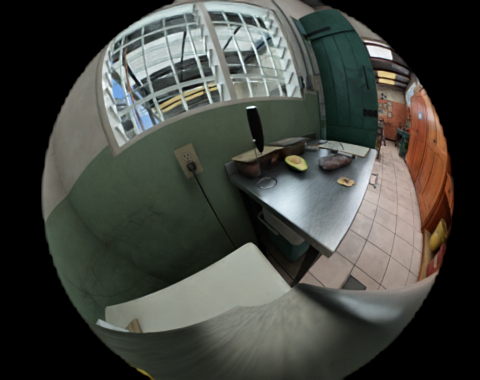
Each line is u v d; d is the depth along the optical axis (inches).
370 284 14.96
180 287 5.54
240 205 24.24
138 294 11.02
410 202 21.60
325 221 7.17
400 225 20.16
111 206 10.07
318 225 7.13
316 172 12.98
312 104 22.66
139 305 3.81
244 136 18.13
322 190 9.96
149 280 16.70
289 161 14.59
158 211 15.36
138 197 12.69
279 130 21.22
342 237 5.68
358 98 13.60
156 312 3.71
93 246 6.80
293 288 3.04
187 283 5.79
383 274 14.11
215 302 4.62
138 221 13.72
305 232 7.15
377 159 63.89
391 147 76.09
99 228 8.92
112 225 10.72
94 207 7.82
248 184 14.94
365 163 11.43
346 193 8.53
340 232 6.00
